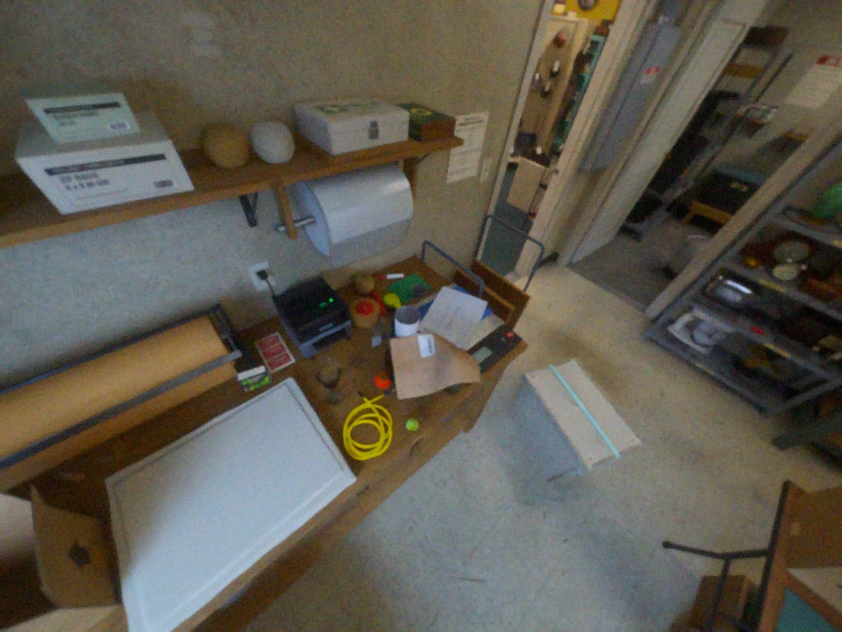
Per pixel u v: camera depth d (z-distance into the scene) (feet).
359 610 4.232
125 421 2.694
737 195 11.754
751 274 6.064
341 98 2.949
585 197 8.906
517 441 6.072
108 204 1.751
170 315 3.136
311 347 3.476
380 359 3.660
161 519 2.345
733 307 6.907
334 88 2.856
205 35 2.119
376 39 2.837
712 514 5.454
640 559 4.907
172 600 2.050
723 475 5.952
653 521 5.298
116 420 2.633
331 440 2.877
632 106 6.531
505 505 5.275
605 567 4.797
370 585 4.420
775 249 6.092
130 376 2.572
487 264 10.118
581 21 12.513
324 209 2.617
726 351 7.832
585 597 4.529
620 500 5.485
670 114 7.655
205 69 2.220
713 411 6.937
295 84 2.636
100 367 2.517
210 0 2.038
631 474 5.817
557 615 4.368
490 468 5.675
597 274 10.256
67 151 1.543
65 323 2.593
